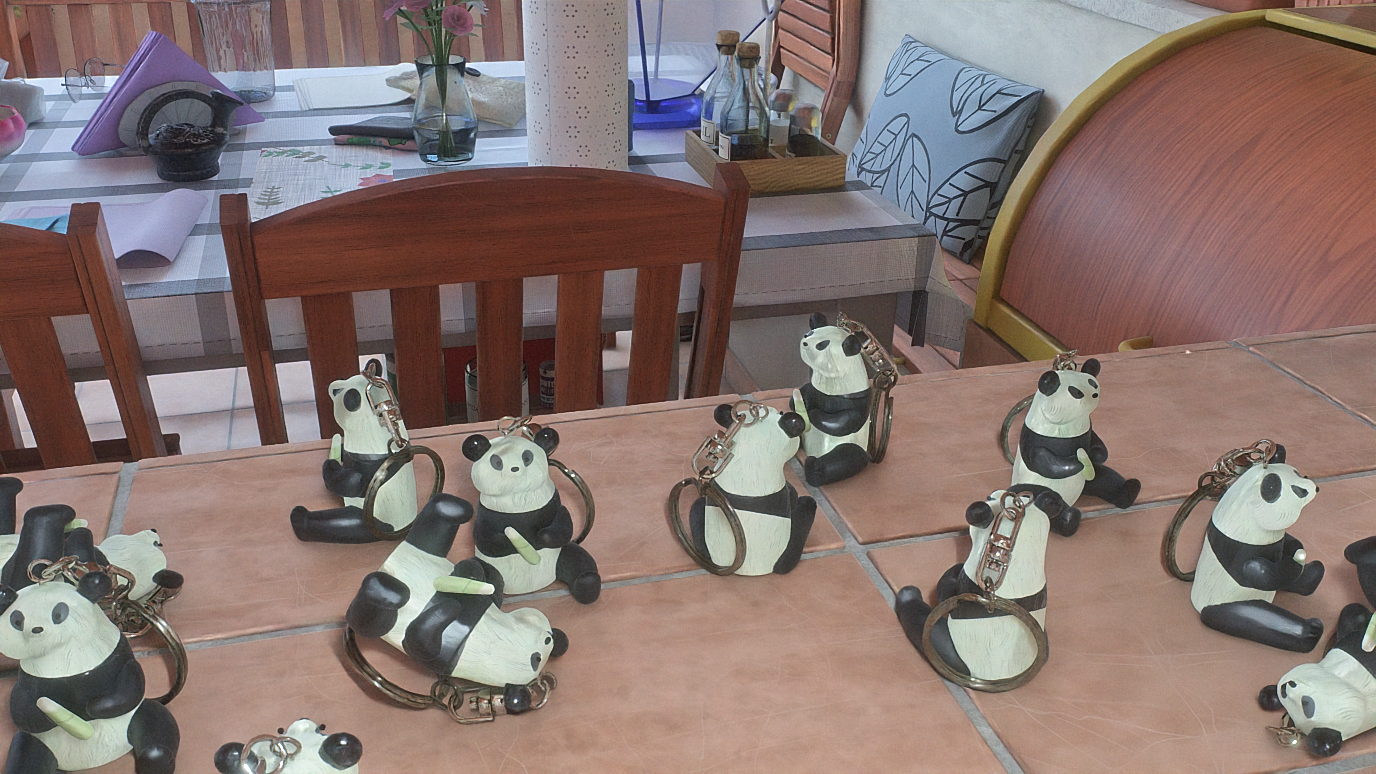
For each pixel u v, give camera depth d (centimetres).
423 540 27.8
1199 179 105.2
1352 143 96.6
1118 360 46.4
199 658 29.6
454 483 37.1
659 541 34.5
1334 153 96.8
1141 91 117.9
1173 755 27.3
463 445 30.4
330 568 33.0
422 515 27.6
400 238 106.2
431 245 107.6
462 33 140.6
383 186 103.7
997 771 26.7
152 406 115.3
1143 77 119.2
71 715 25.0
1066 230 116.9
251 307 106.9
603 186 108.2
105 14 335.4
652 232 113.0
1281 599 32.6
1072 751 27.3
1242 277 96.8
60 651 24.8
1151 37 182.8
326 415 117.8
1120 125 116.6
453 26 140.4
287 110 172.8
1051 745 27.5
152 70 151.7
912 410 42.0
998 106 213.7
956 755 27.1
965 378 44.4
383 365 280.2
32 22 233.4
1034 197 122.4
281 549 33.8
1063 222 117.5
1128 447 40.0
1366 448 40.2
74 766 26.1
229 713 27.9
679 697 28.7
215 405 261.0
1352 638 27.3
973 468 38.5
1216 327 97.7
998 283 126.7
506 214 107.5
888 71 247.6
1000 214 125.6
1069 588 32.9
